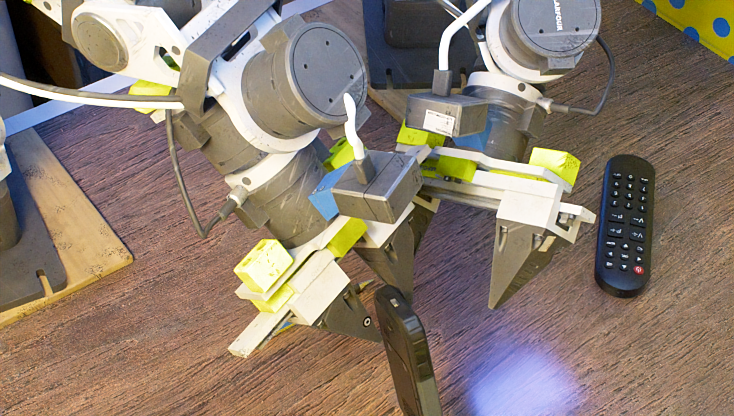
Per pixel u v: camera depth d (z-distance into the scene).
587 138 1.132
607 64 1.224
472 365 0.918
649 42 1.257
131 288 0.964
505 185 0.717
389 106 1.141
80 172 1.067
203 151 0.659
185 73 0.590
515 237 0.705
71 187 1.037
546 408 0.889
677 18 1.273
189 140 0.640
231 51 0.643
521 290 0.979
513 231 0.706
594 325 0.954
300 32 0.584
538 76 0.718
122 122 1.123
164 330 0.932
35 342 0.918
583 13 0.674
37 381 0.890
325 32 0.598
